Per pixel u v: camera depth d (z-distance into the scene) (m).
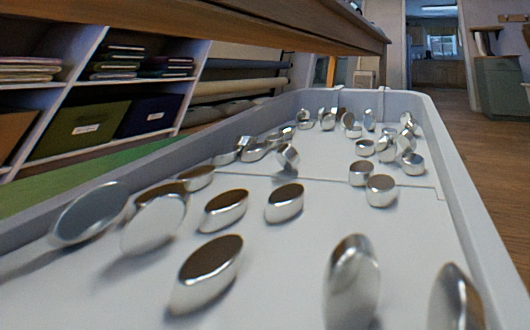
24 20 1.178
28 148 0.908
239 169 0.178
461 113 2.534
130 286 0.083
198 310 0.076
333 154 0.212
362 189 0.153
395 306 0.078
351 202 0.138
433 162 0.208
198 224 0.116
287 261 0.095
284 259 0.096
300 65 3.457
